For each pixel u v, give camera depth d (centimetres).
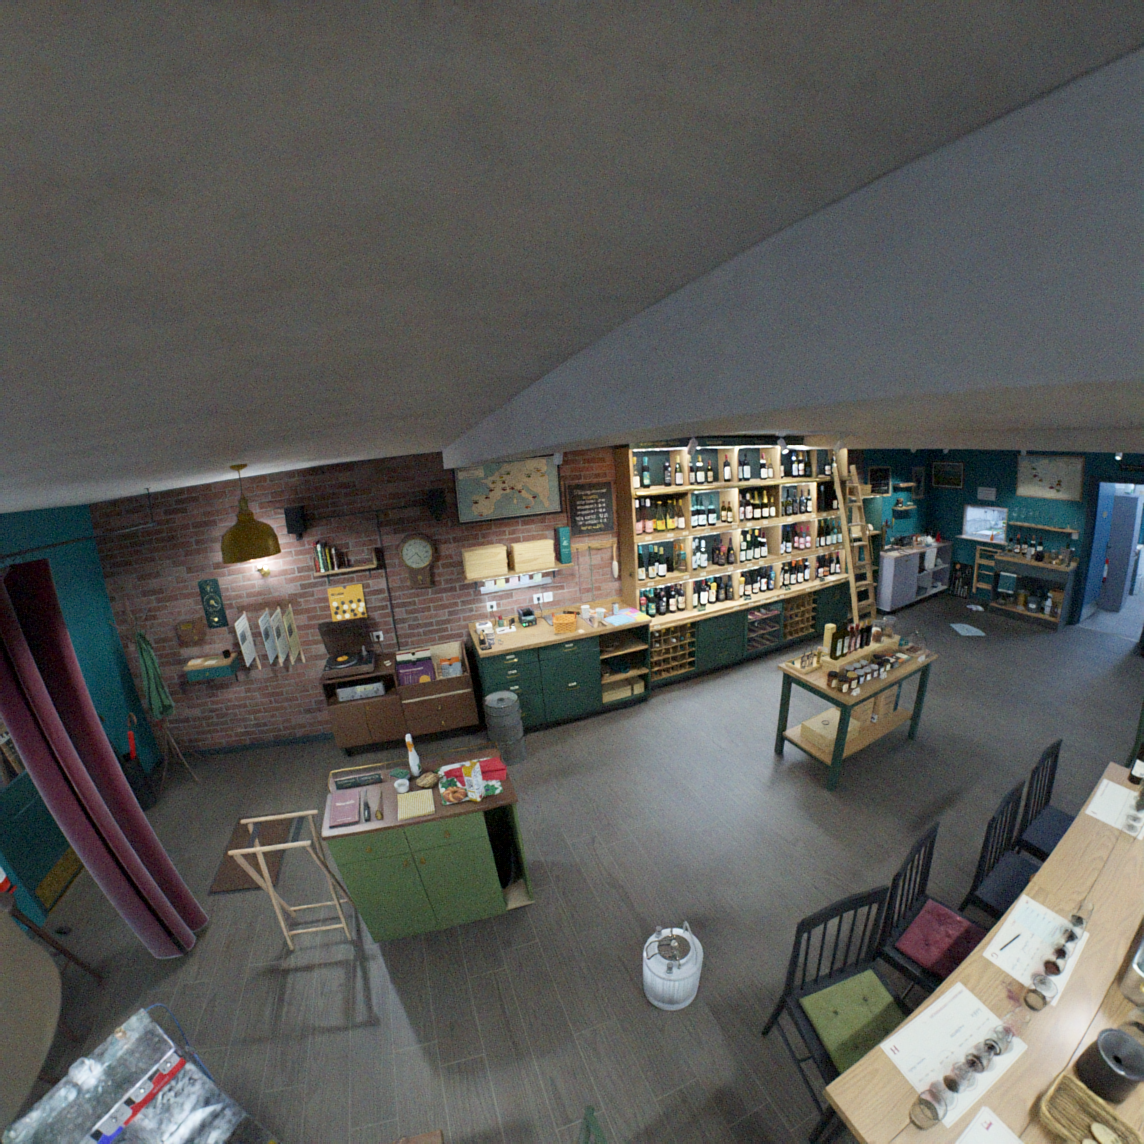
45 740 130.1
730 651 488.0
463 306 48.6
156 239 21.3
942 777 265.6
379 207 25.5
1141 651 334.7
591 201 28.2
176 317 33.6
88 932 158.6
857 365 28.5
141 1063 69.1
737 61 14.6
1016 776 243.3
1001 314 18.2
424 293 42.9
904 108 15.8
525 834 278.0
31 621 130.3
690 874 232.9
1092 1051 54.9
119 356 37.9
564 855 257.8
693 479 450.4
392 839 178.0
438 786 204.4
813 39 12.7
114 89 10.4
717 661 483.8
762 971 164.8
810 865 222.8
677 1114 109.7
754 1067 122.4
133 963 149.6
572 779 334.7
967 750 285.6
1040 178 14.0
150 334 35.3
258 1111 101.9
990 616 525.5
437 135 19.2
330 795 194.0
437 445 303.6
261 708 366.9
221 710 352.7
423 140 19.5
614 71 15.6
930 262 21.2
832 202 26.5
